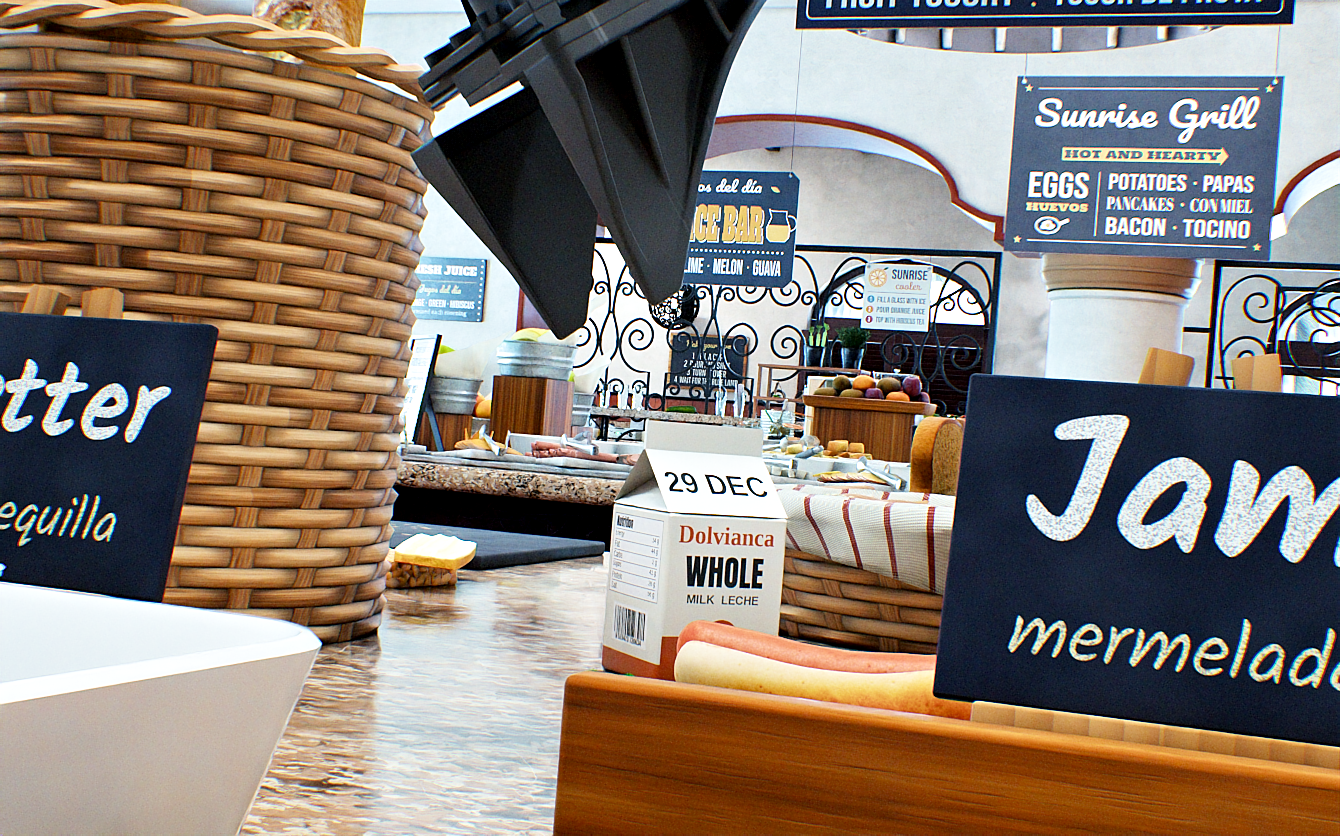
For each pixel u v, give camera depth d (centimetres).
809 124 1022.3
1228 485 33.7
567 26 48.9
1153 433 34.4
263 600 71.9
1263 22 368.5
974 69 985.1
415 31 1113.3
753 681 57.2
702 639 59.9
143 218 68.9
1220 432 34.0
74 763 24.3
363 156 74.0
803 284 1329.5
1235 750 31.8
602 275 1388.8
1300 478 33.3
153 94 68.8
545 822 45.1
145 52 68.8
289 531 72.5
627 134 51.7
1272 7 367.9
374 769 50.0
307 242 72.0
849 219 1318.1
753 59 1032.0
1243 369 34.5
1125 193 677.1
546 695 65.7
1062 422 35.0
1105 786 27.7
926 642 85.9
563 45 48.8
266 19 86.6
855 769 29.1
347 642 76.0
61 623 32.9
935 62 993.2
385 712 59.4
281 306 71.4
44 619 33.1
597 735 30.8
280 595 72.4
